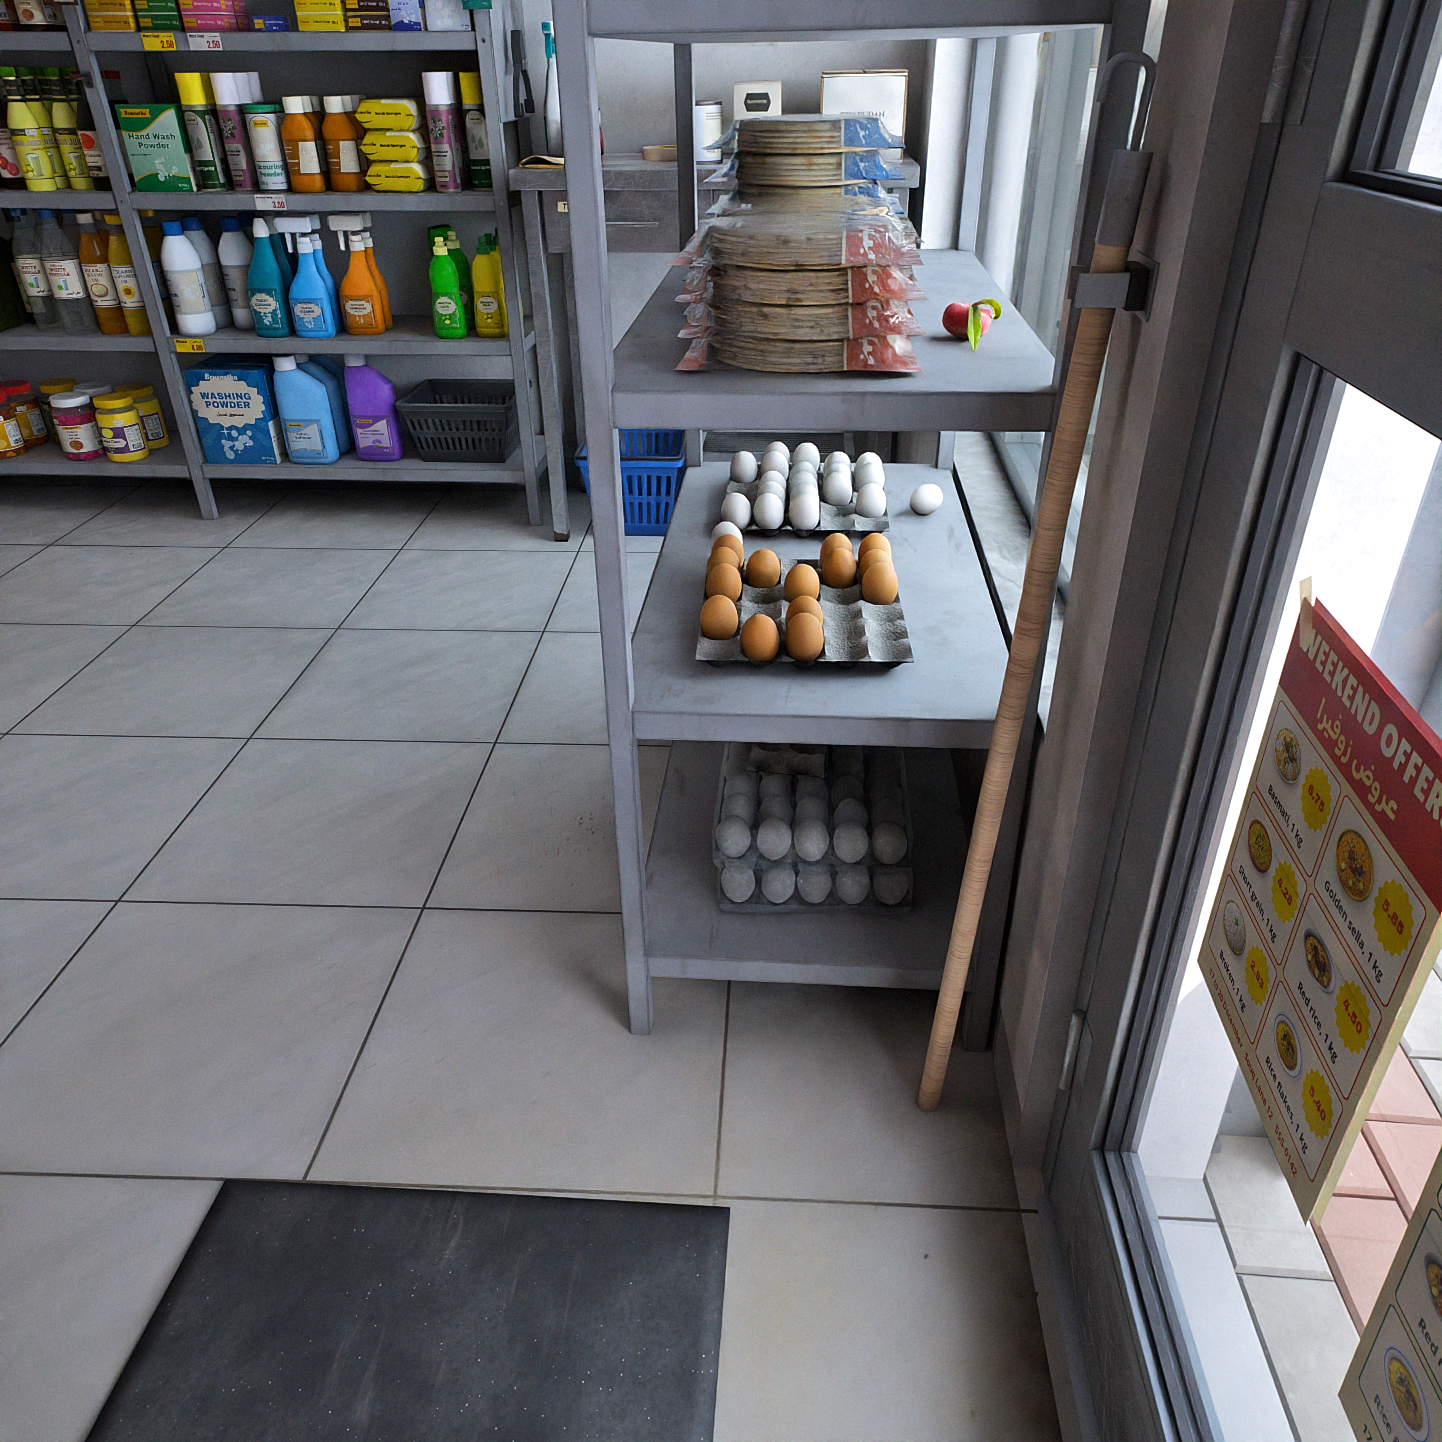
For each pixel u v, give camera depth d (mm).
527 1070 1340
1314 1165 629
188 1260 1132
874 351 1025
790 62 2617
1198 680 775
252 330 2810
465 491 3156
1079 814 975
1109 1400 944
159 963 1511
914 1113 1279
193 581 2627
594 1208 1173
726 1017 1409
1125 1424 900
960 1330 1063
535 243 2459
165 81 2723
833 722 1137
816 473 1659
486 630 2382
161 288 2792
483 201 2527
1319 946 628
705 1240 1139
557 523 2792
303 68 2704
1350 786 598
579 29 841
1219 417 751
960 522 1601
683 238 1662
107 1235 1164
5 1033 1408
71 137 2590
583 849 1714
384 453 2901
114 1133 1273
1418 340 512
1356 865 589
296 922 1578
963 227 1626
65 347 2776
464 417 2817
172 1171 1228
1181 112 758
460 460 2901
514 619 2427
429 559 2728
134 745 1996
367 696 2139
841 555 1349
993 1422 993
